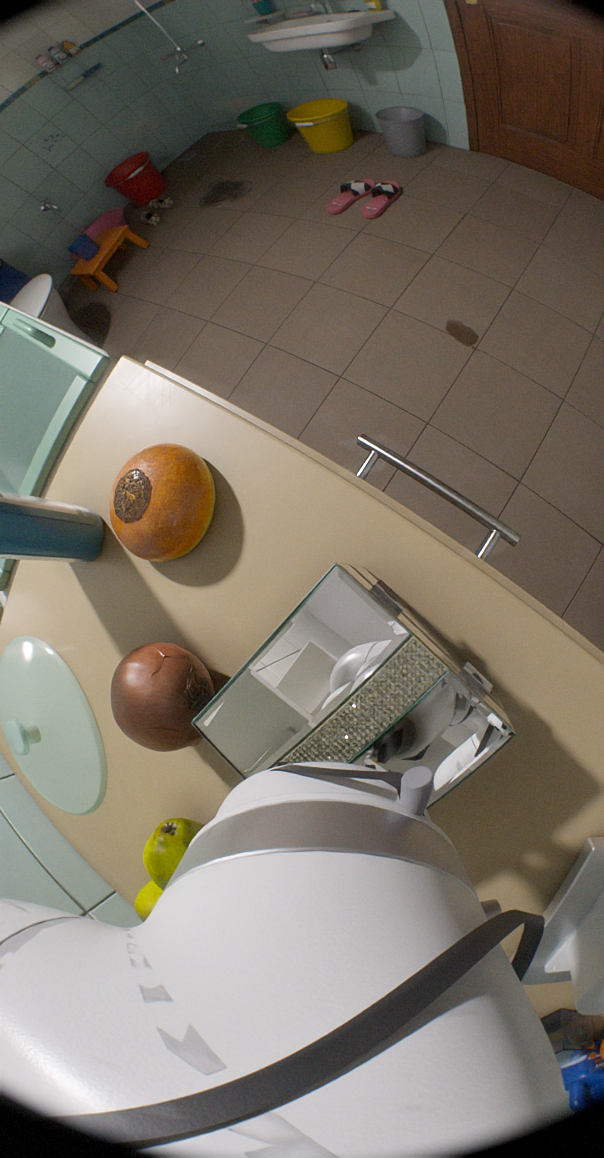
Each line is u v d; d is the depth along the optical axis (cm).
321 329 118.7
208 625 28.8
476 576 23.4
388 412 111.2
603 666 20.4
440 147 105.8
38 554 26.1
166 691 22.5
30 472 42.5
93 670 32.4
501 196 98.7
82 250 127.1
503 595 22.8
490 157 98.7
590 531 92.3
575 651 21.1
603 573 90.7
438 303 107.1
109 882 32.5
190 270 138.6
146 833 30.4
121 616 31.4
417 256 109.4
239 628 28.0
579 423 93.6
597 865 17.1
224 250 134.0
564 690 21.1
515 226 97.8
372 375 113.1
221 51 69.2
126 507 26.5
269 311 125.1
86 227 153.5
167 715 22.1
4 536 22.3
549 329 96.0
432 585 24.2
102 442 33.2
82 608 33.0
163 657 23.9
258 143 131.1
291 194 126.5
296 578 26.9
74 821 33.9
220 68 84.3
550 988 16.6
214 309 132.5
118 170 135.0
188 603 29.4
